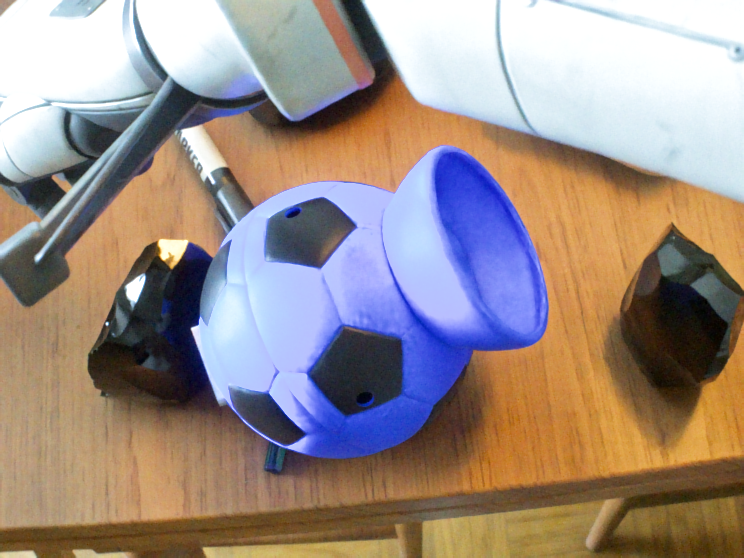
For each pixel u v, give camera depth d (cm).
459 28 24.5
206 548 139.0
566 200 73.6
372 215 57.1
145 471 66.0
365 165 75.5
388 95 78.2
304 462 65.9
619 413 66.5
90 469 66.2
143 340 60.8
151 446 66.7
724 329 58.2
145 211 74.5
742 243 71.6
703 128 21.2
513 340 54.7
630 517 138.6
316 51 29.4
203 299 59.4
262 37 28.7
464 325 54.0
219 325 57.2
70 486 65.7
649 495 121.7
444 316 54.1
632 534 137.5
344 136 76.7
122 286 61.6
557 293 70.5
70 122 43.3
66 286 72.1
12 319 71.1
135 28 37.5
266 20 28.4
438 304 53.8
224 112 39.2
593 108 23.1
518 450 65.7
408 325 55.4
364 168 75.4
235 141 76.9
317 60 29.6
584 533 137.9
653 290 62.1
